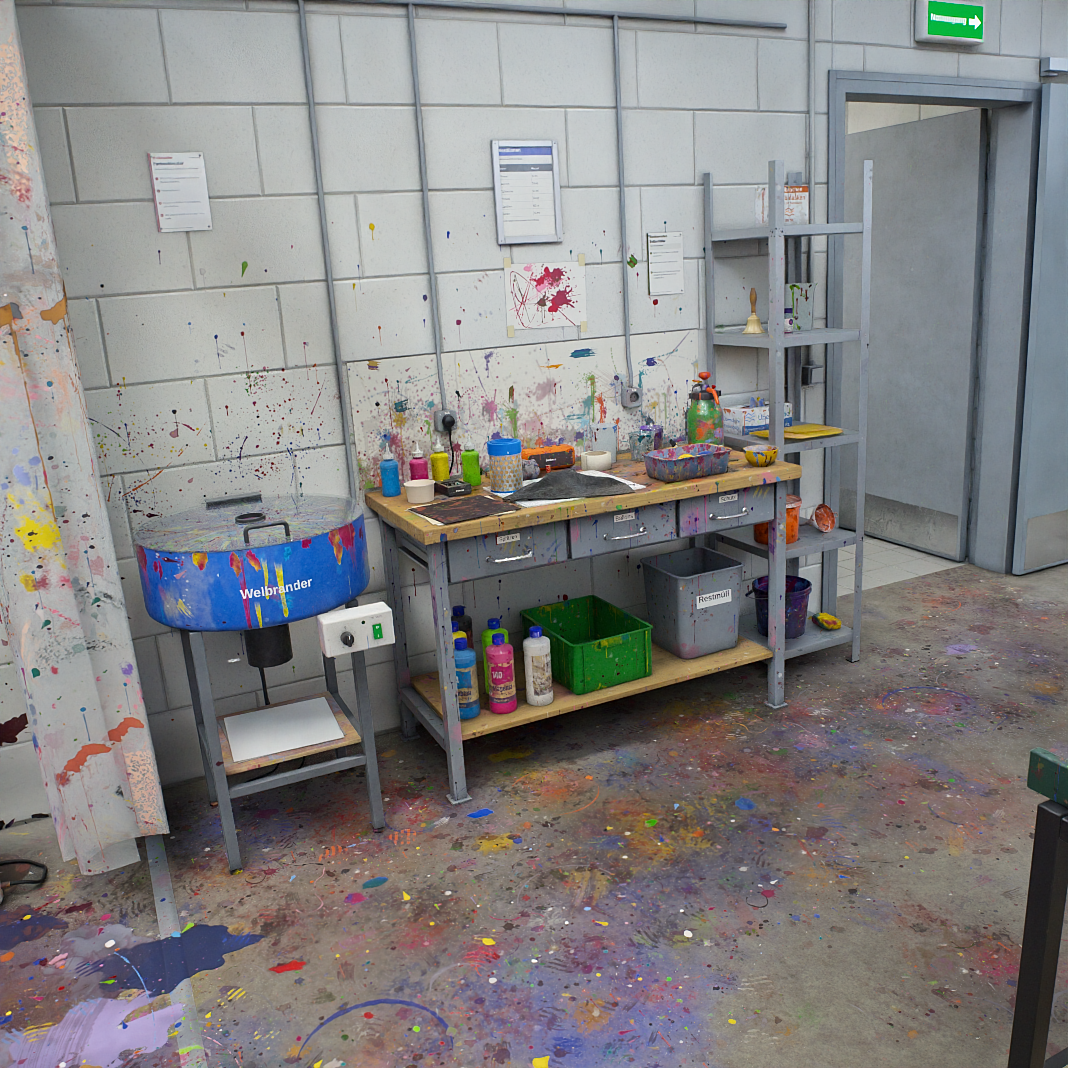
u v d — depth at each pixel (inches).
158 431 109.60
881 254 189.80
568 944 87.29
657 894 93.55
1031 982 57.83
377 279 116.73
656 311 134.27
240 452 114.05
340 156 111.62
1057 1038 72.58
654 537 116.17
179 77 102.54
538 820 107.64
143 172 103.10
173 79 102.34
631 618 126.22
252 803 114.66
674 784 113.34
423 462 117.50
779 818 104.97
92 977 86.07
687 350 137.55
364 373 118.23
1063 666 137.54
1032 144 157.79
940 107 176.25
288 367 114.43
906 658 143.99
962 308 174.53
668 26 125.73
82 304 103.36
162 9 100.49
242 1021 80.00
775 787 111.23
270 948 88.96
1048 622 153.92
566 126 122.87
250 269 110.09
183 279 107.25
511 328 125.43
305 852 104.05
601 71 123.11
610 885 95.40
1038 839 55.77
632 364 134.17
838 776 112.64
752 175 136.23
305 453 117.48
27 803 112.03
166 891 98.07
